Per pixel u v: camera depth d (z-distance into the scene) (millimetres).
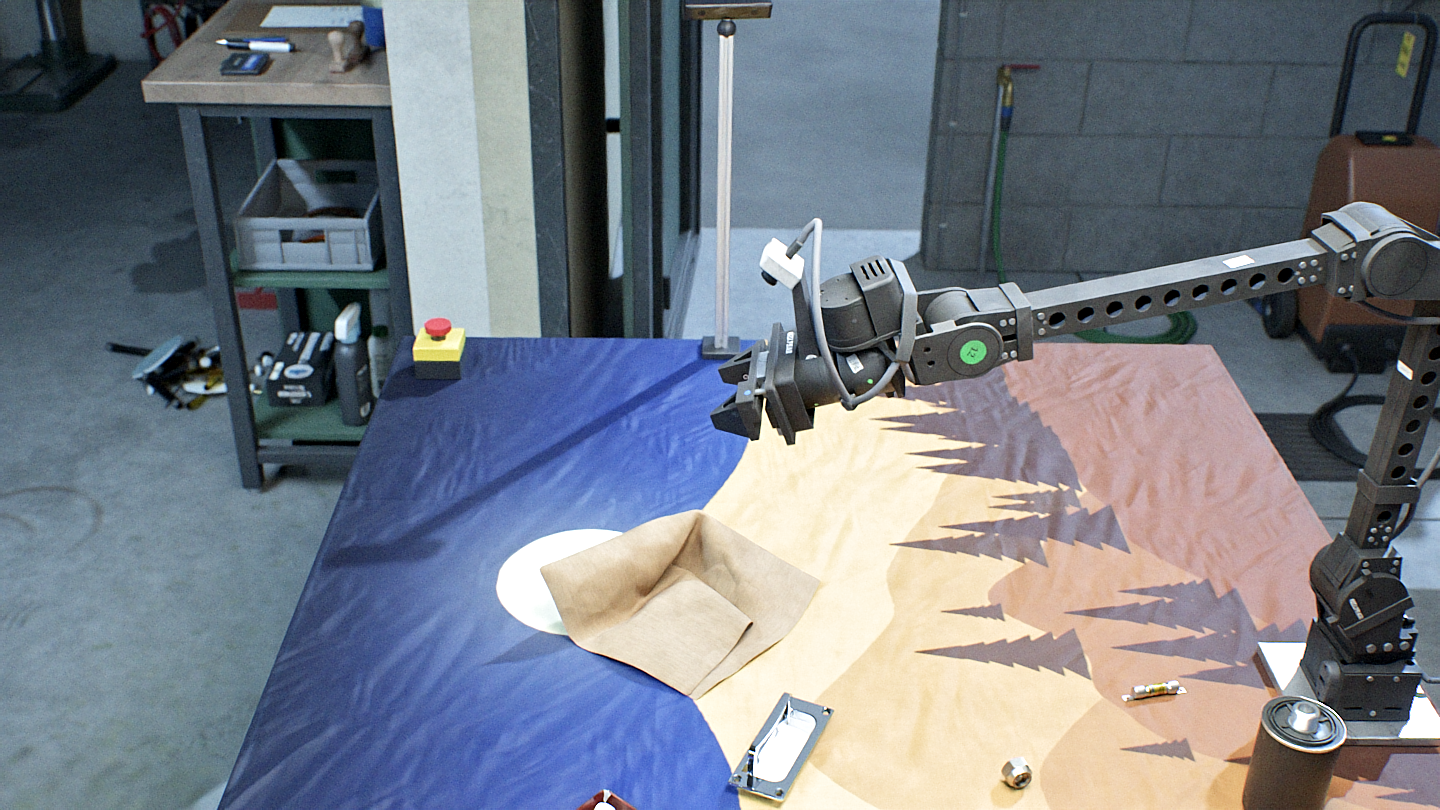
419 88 2723
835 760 1573
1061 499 2013
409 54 2692
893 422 2183
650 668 1679
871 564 1877
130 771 2528
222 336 3065
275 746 1578
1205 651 1739
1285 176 4189
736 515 1967
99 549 3081
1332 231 1371
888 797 1528
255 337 3907
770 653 1723
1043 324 1356
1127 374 2322
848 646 1737
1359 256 1347
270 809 1500
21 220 4547
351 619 1765
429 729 1604
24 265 4268
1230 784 1552
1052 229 4268
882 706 1648
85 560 3047
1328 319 3752
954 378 1339
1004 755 1584
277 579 3002
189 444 3443
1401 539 3188
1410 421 1503
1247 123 4111
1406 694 1602
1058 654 1730
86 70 5649
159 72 2836
